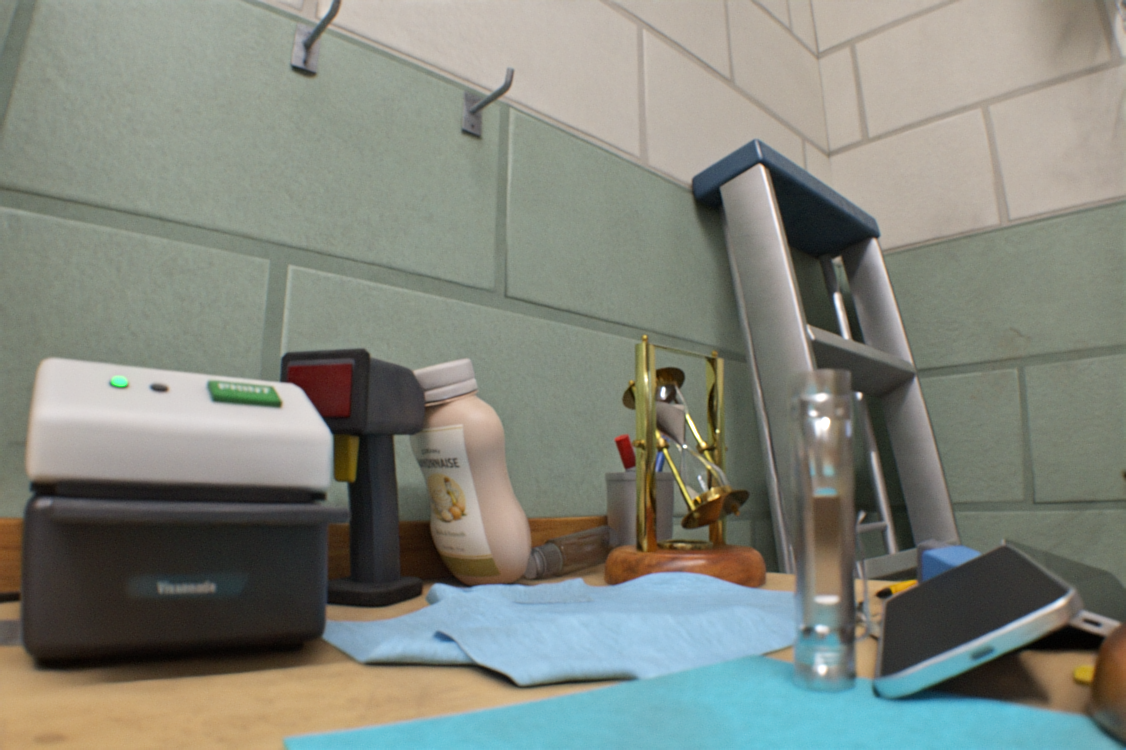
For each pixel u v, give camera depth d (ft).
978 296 3.400
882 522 3.252
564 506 2.329
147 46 1.532
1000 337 3.296
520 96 2.392
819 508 0.811
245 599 0.923
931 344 3.572
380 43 2.015
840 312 3.559
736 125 3.400
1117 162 2.893
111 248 1.456
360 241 1.912
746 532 3.063
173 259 1.555
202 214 1.611
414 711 0.745
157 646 0.839
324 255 1.836
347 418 1.342
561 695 0.791
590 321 2.519
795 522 0.836
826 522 0.806
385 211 1.976
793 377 0.854
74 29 1.407
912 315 3.669
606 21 2.782
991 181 3.378
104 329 1.432
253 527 0.945
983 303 3.377
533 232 2.363
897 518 3.619
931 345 3.572
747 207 2.785
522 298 2.300
